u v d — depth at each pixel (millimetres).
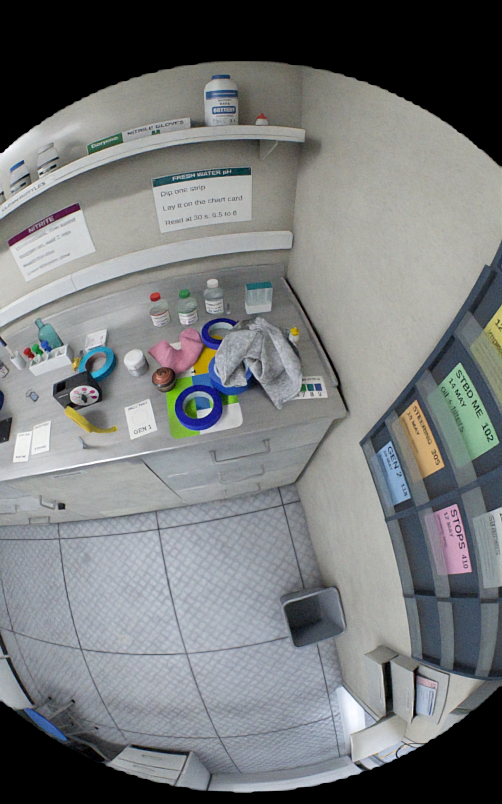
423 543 448
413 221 292
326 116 282
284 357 722
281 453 967
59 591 1212
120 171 451
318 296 754
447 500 355
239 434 689
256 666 1078
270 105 317
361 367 626
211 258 831
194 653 1112
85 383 647
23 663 856
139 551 1368
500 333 212
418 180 223
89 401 704
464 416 315
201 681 1025
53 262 633
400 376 481
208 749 716
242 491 1363
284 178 583
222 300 826
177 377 761
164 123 283
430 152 150
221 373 687
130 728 758
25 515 1105
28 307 709
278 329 771
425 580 431
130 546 1378
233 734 812
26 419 712
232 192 611
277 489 1528
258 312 875
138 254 716
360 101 152
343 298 618
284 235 759
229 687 1009
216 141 436
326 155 398
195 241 735
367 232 424
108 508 1189
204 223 697
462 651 249
